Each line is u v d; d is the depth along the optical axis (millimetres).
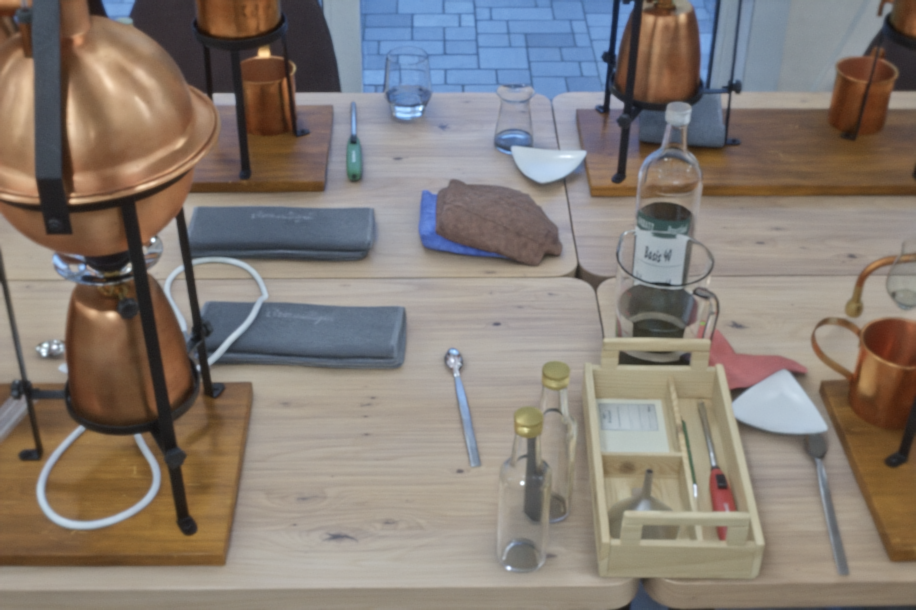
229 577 1385
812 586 1385
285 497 1482
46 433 1538
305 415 1597
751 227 1945
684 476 1462
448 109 2244
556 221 1956
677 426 1519
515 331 1736
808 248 1900
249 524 1448
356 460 1533
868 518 1458
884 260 1681
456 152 2123
